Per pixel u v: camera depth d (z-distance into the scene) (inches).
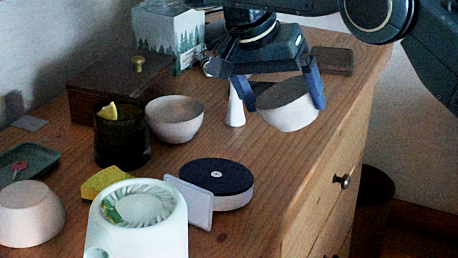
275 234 32.10
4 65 40.60
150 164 37.41
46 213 30.83
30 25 42.01
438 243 83.72
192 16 48.03
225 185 32.95
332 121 42.52
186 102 41.34
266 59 31.28
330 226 50.85
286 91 36.53
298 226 39.54
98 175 34.38
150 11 47.06
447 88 18.97
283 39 30.25
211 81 47.89
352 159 53.39
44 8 42.92
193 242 31.15
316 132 41.14
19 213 30.20
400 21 19.05
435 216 83.27
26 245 30.54
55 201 31.65
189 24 47.96
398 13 18.94
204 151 38.82
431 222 83.97
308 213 41.50
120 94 38.91
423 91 76.64
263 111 33.80
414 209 84.23
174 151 38.77
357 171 57.72
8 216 30.23
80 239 31.22
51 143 39.39
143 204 26.27
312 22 79.07
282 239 33.75
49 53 44.51
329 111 43.81
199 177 33.53
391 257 81.10
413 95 77.46
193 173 33.91
